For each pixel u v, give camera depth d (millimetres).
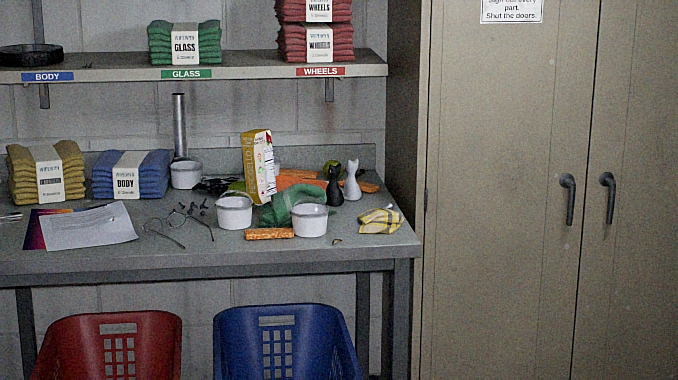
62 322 2933
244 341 3044
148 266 2299
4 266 2253
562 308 2723
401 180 2758
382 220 2502
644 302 2751
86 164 2876
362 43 2906
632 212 2665
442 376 2735
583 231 2663
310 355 3075
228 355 2995
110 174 2688
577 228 2658
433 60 2470
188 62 2595
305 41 2624
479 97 2514
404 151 2701
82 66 2564
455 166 2560
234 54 2763
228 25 2838
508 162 2576
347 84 2934
